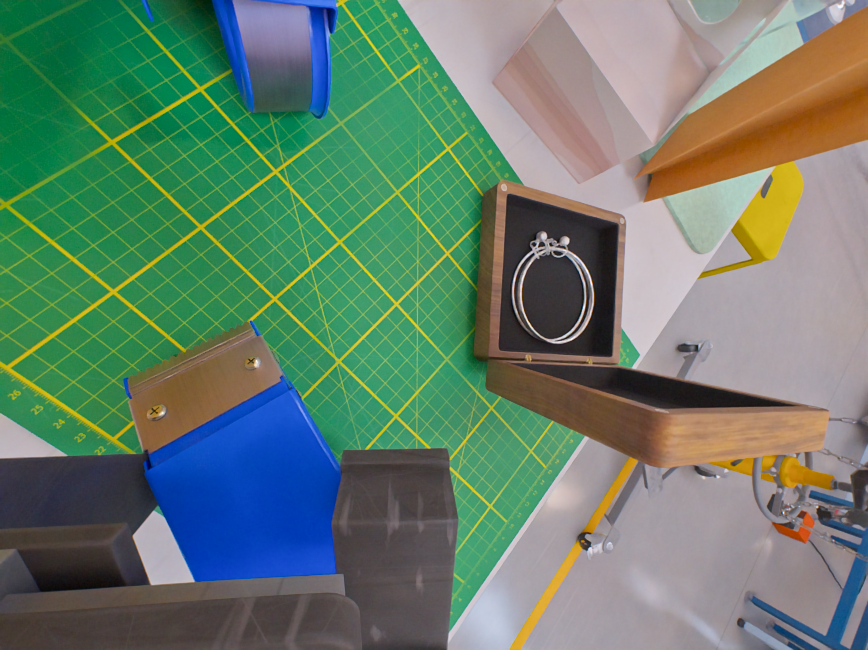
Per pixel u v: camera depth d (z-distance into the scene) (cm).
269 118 19.4
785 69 24.8
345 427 21.2
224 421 14.6
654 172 31.0
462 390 24.3
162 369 15.7
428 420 23.3
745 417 13.9
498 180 25.3
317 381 20.5
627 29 19.9
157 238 17.4
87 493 11.4
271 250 19.5
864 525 92.5
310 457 14.3
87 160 16.4
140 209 17.2
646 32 20.0
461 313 24.2
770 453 14.9
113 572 6.1
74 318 16.2
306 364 20.3
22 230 15.6
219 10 17.0
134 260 17.1
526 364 23.2
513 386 19.9
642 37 20.1
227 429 14.1
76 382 16.3
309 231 20.3
